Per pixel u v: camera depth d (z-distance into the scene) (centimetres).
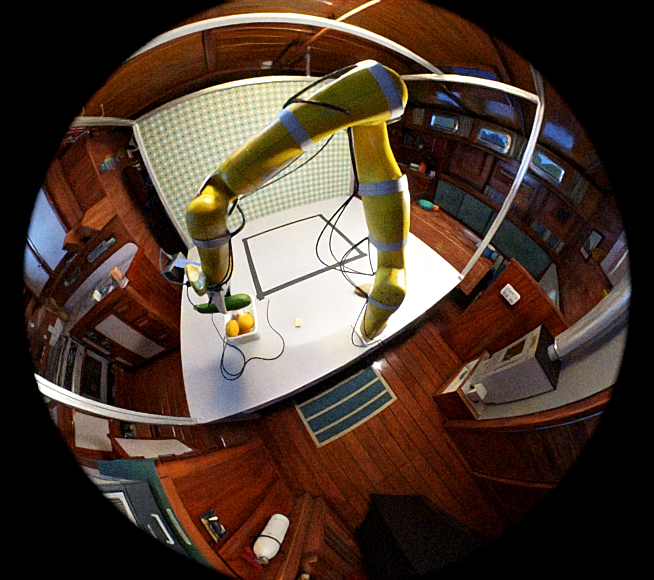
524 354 41.9
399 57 39.2
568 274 51.5
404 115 167.4
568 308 39.4
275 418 99.6
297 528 26.5
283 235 110.8
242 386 53.2
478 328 95.4
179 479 18.0
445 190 187.3
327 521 39.2
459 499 38.8
